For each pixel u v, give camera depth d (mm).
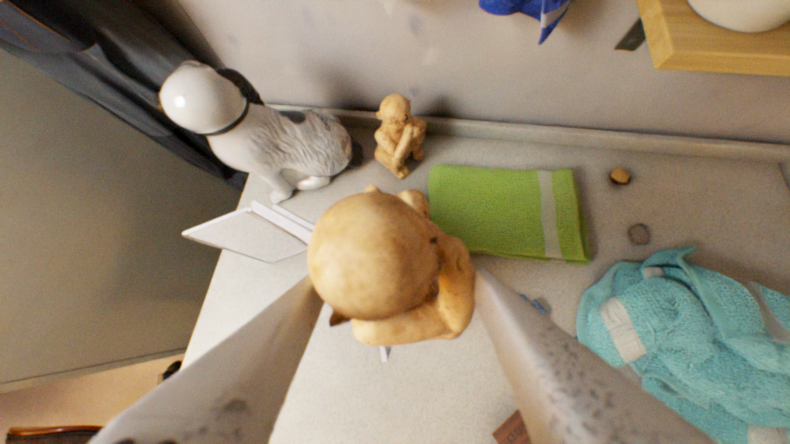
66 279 540
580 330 373
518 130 468
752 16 201
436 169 456
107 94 473
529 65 374
